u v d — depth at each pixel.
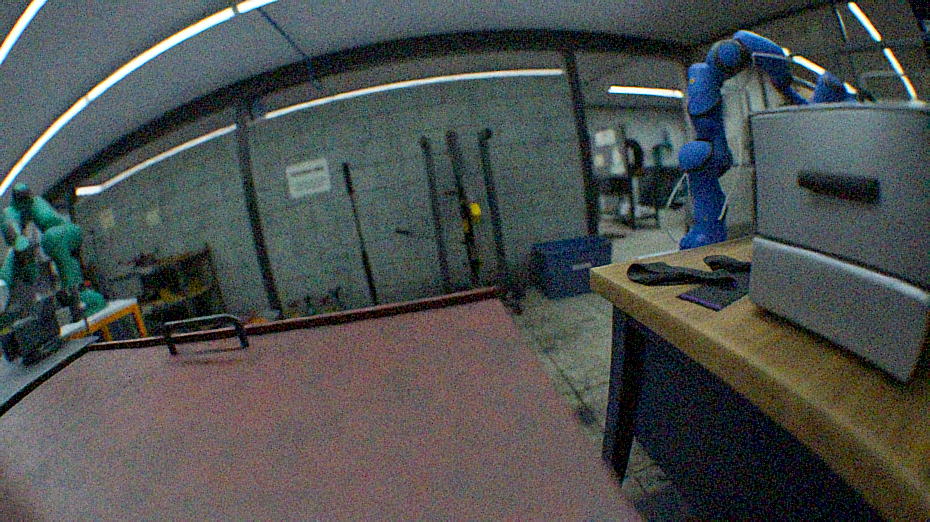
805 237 0.200
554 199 3.094
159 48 1.302
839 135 0.133
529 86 2.824
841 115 0.123
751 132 3.024
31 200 0.581
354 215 2.072
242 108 2.620
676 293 0.393
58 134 1.463
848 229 0.145
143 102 2.016
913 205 0.065
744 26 1.862
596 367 1.737
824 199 0.169
